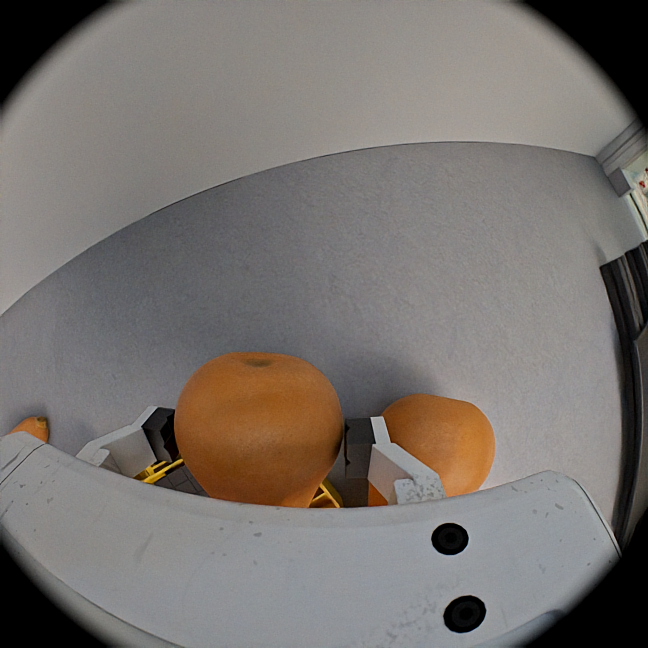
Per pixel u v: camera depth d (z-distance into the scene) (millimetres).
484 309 172
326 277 174
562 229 186
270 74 105
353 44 93
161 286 173
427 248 178
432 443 99
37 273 162
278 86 115
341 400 162
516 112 152
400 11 69
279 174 188
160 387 162
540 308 172
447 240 180
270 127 147
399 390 163
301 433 78
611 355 165
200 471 76
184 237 179
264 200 184
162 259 176
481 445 97
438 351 167
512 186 192
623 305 158
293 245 178
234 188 186
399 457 74
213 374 88
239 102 119
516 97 132
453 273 176
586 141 181
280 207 183
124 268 176
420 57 104
